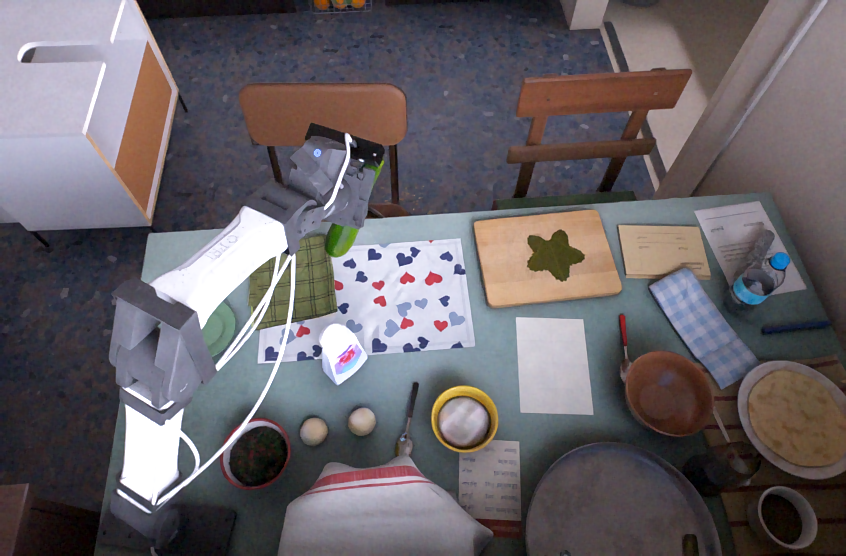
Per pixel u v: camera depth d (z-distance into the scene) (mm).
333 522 795
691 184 1629
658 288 1093
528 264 1115
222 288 694
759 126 1315
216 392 1002
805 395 999
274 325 1060
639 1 2643
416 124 2300
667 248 1149
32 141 1554
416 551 788
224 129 2273
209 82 2394
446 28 2576
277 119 1312
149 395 679
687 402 984
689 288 1092
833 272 1123
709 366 1030
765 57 1278
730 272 1131
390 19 2599
